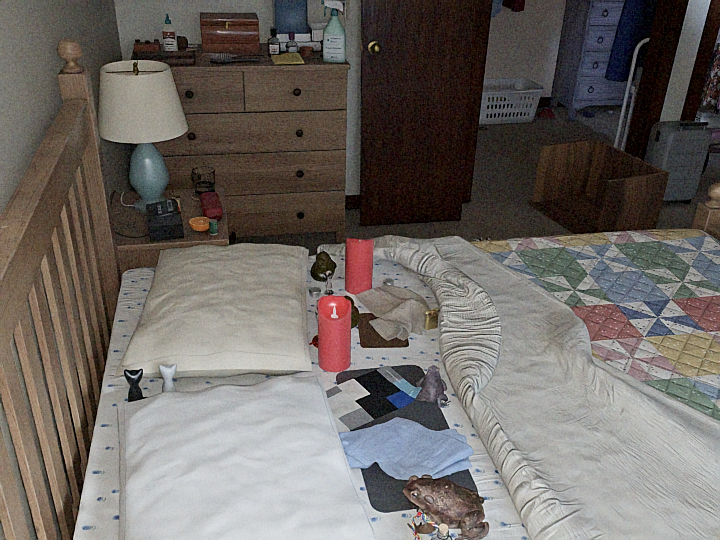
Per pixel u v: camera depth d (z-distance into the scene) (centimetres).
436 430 156.9
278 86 319.8
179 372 164.0
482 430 150.6
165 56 321.7
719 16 398.0
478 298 189.9
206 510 119.9
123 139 227.3
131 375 154.4
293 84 320.7
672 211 419.6
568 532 128.2
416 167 382.8
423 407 163.6
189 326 168.6
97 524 132.4
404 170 382.1
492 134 538.1
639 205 375.2
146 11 341.1
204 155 328.3
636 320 198.1
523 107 559.0
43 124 176.6
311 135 333.5
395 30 353.6
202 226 233.7
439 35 358.8
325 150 338.9
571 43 561.4
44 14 187.8
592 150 420.4
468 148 405.9
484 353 172.3
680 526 133.9
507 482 139.1
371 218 388.8
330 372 174.7
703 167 423.8
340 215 356.1
